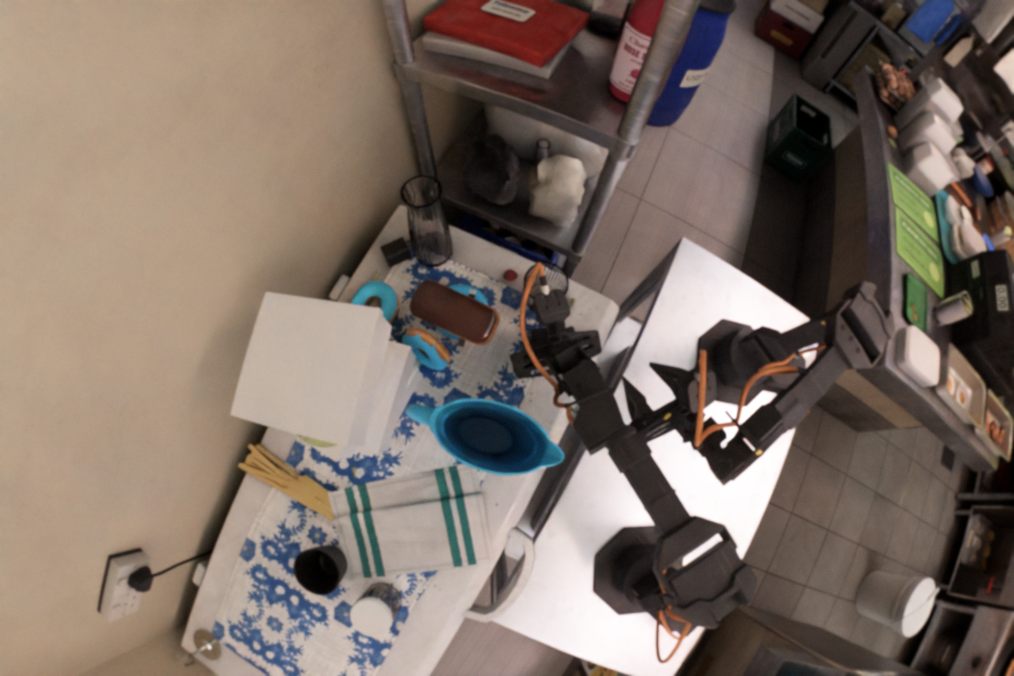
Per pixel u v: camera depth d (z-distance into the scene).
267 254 0.618
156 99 0.289
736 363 0.777
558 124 0.598
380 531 0.686
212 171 0.424
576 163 0.856
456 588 0.670
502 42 0.548
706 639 1.129
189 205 0.416
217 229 0.484
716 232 1.773
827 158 1.574
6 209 0.179
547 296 0.594
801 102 1.636
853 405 1.370
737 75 2.067
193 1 0.249
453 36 0.580
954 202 0.845
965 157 0.887
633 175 1.836
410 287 0.794
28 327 0.247
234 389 0.686
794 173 1.812
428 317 0.675
